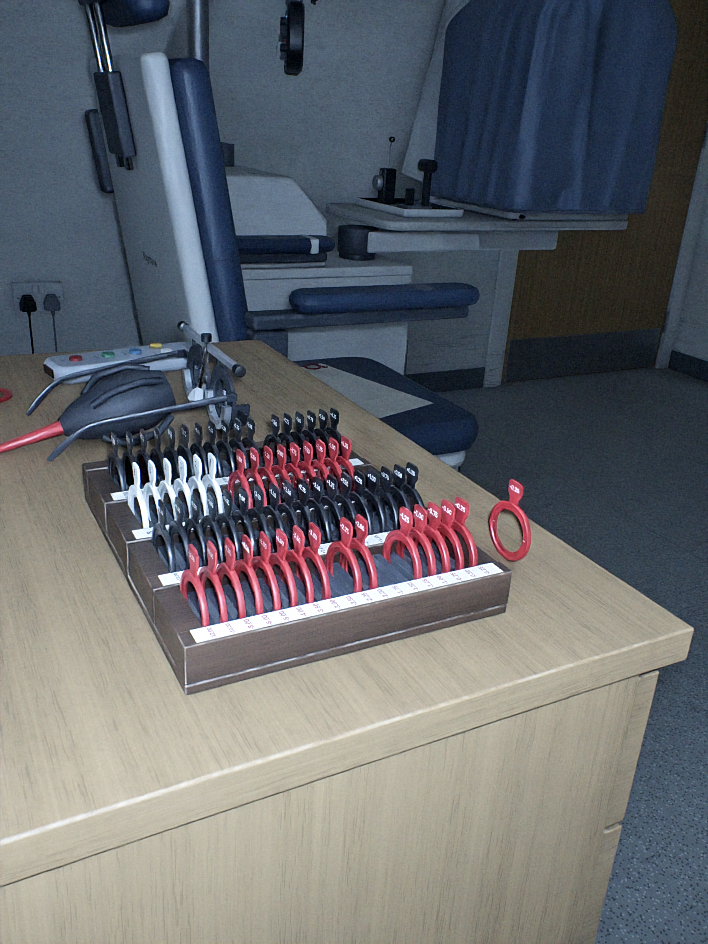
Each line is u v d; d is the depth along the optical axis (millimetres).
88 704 374
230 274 1288
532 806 462
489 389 3600
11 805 319
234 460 549
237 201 1968
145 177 1306
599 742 469
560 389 3665
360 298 1296
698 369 3955
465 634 443
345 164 2957
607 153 2380
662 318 3988
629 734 485
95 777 334
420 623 436
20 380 786
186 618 395
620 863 1313
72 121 2508
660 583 2135
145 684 389
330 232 3027
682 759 1540
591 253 3634
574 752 461
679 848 1349
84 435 640
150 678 393
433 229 2231
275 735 363
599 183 2406
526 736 435
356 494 493
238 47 2647
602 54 2246
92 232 2650
